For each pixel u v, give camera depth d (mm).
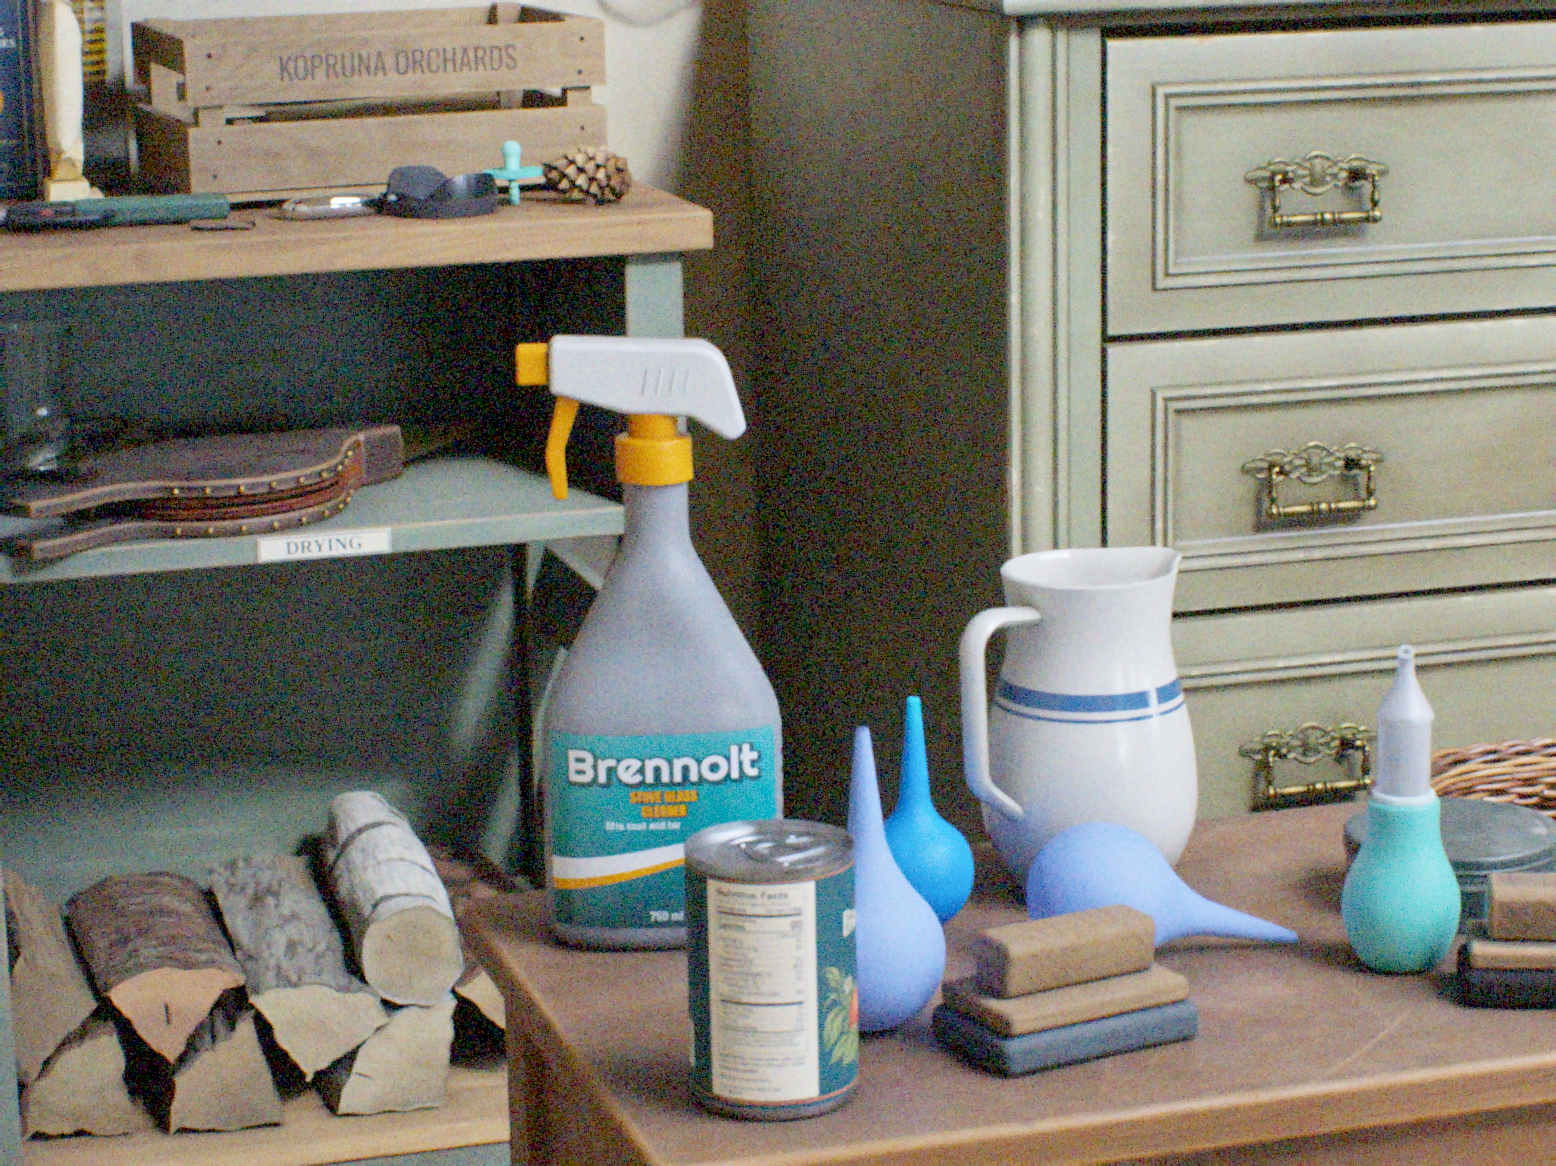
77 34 2835
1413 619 2716
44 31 2841
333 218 2750
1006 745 1666
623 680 1601
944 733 2790
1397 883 1561
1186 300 2607
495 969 1638
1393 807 1561
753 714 1609
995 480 2633
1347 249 2638
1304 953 1606
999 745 1671
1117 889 1559
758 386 3198
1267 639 2683
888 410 2856
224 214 2738
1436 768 2627
